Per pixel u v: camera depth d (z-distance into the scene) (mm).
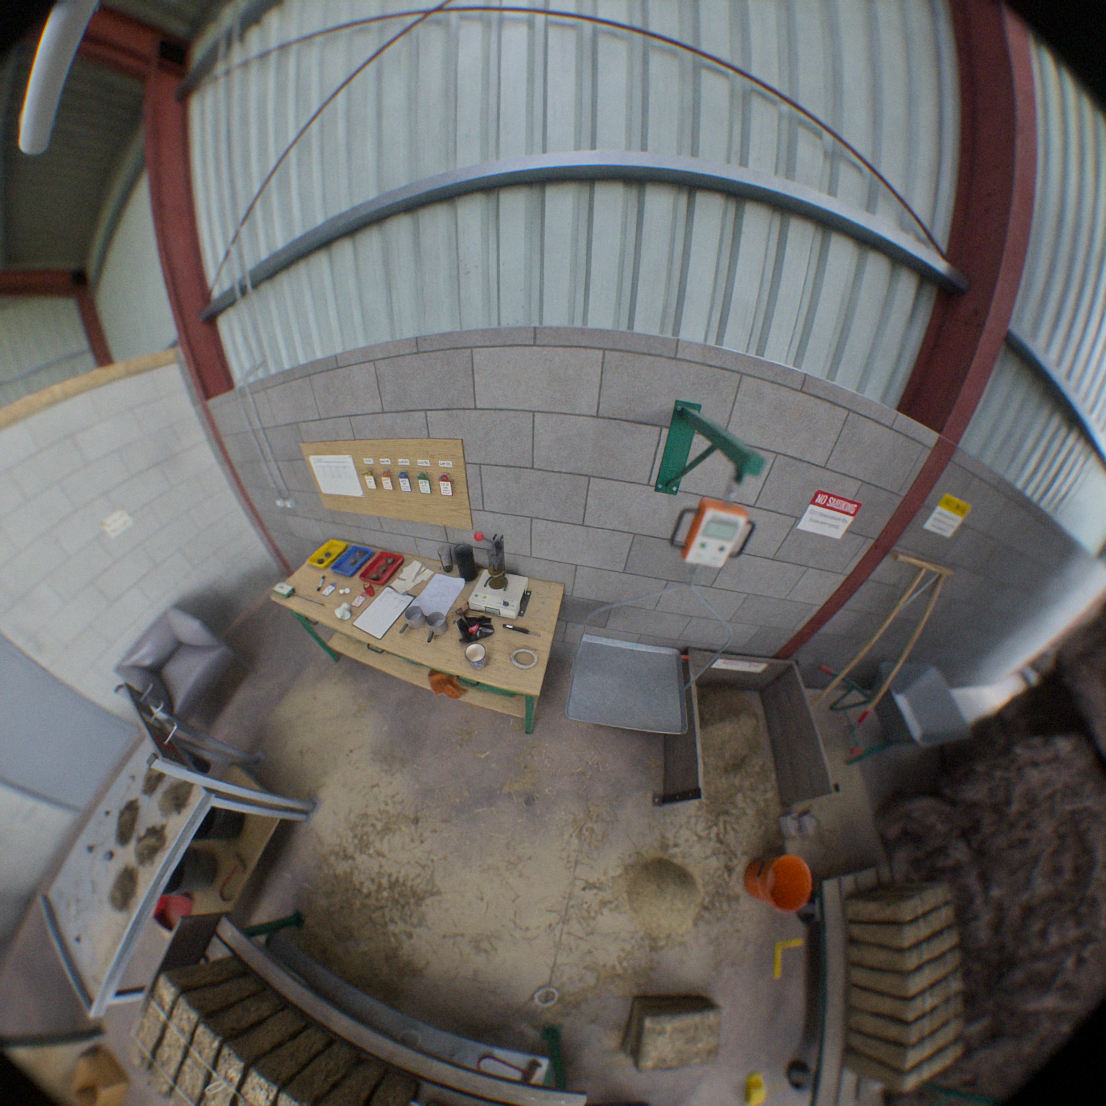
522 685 1068
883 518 769
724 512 524
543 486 1199
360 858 924
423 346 910
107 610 880
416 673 1735
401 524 1573
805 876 597
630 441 980
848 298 539
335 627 1240
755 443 832
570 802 1272
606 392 890
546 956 626
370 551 1668
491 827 1156
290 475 1564
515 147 511
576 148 492
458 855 1022
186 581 1569
